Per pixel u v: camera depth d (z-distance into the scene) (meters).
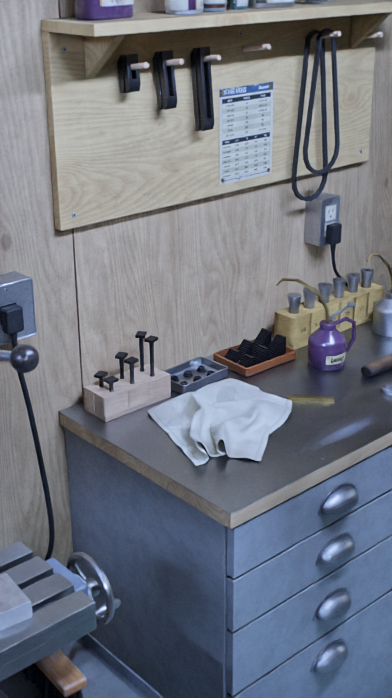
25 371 1.011
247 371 1.966
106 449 1.739
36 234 1.688
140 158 1.767
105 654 1.445
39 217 1.682
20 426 1.789
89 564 1.357
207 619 1.653
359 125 2.158
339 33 1.895
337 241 2.143
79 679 1.325
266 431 1.748
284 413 1.796
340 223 2.249
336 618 1.771
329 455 1.670
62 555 1.959
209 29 1.787
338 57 2.046
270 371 1.997
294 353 2.044
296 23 1.933
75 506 1.912
